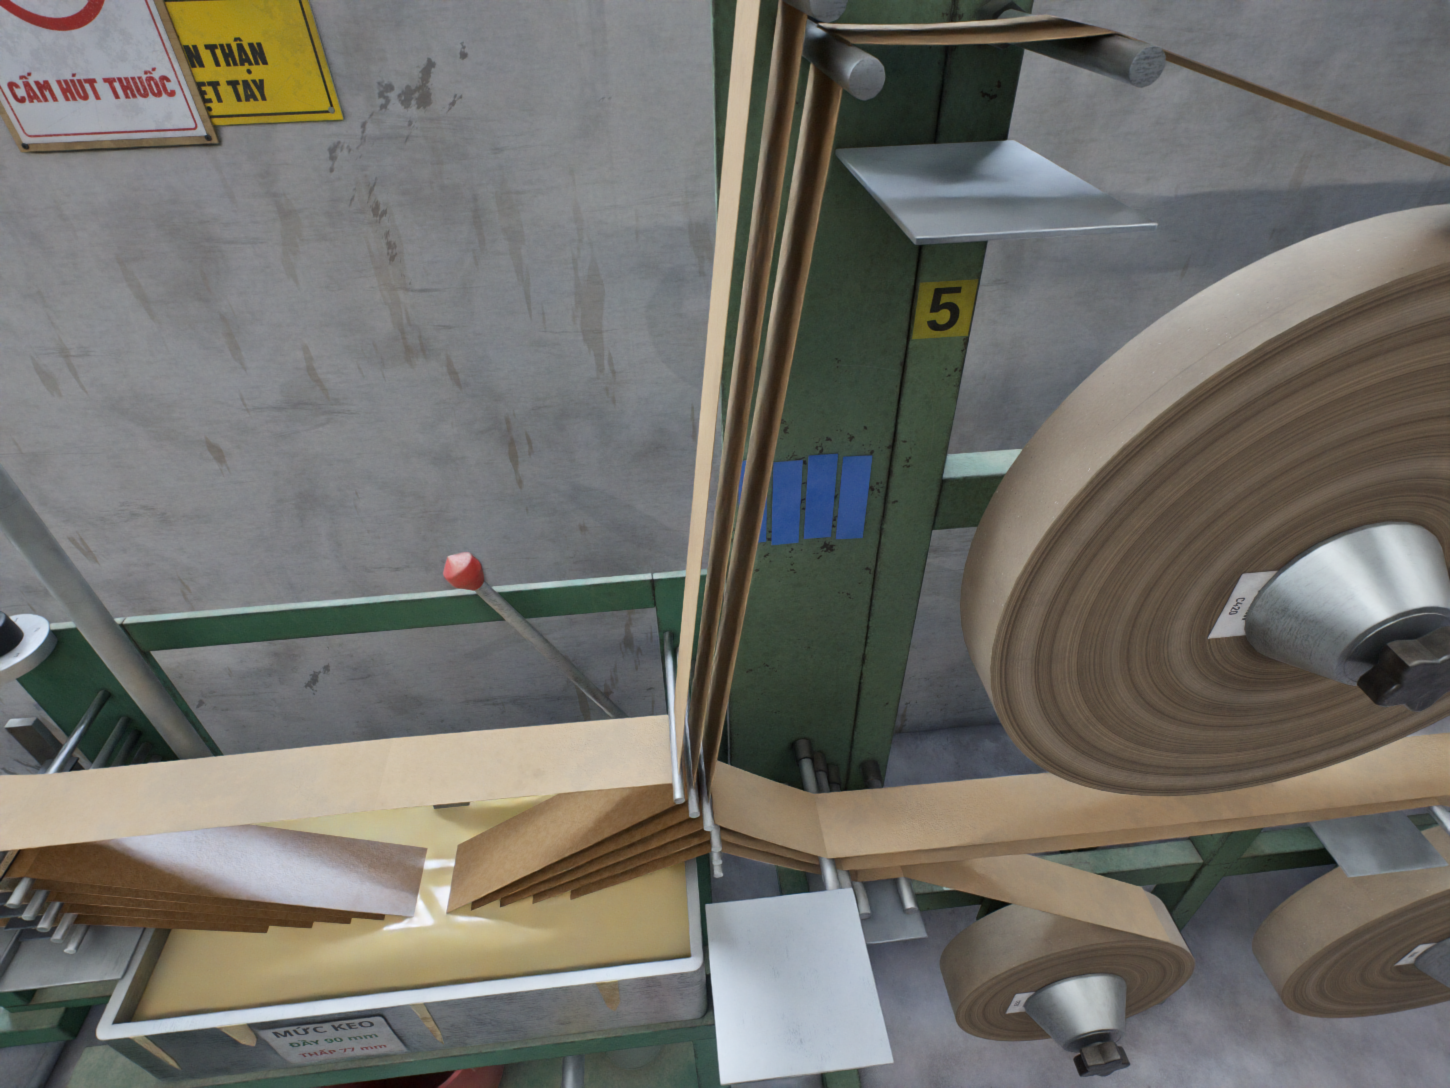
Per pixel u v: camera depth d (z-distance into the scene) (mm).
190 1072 742
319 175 1028
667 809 738
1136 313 1277
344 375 1206
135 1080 760
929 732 1947
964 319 591
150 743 838
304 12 916
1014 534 573
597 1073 1188
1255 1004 1454
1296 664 610
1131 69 331
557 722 1783
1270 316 470
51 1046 1416
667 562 1513
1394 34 1053
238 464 1285
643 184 1076
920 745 1917
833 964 704
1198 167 1138
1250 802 839
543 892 793
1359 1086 1351
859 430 645
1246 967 1504
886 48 473
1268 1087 1353
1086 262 1213
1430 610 541
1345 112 1110
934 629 1713
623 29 961
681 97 1014
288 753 711
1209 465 516
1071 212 391
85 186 1009
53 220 1030
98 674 768
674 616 798
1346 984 1199
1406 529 562
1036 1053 1400
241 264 1088
